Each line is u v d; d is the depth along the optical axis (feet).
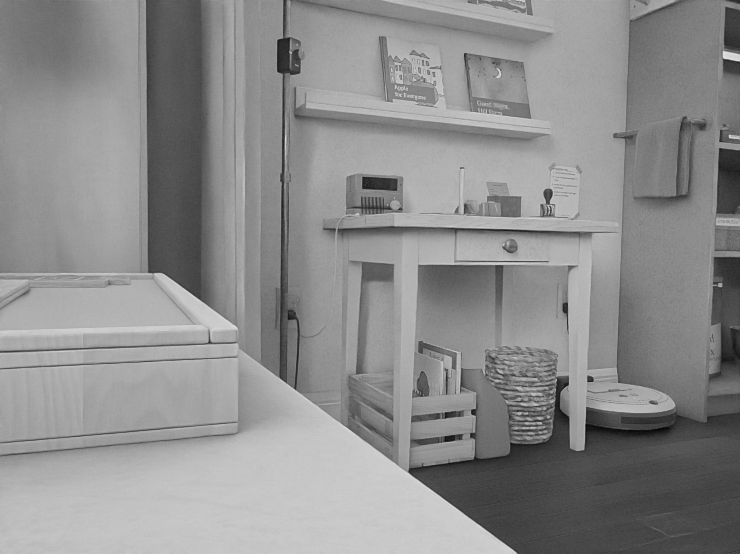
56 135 3.134
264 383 1.208
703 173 6.409
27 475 0.718
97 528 0.589
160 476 0.722
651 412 5.925
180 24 4.755
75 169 3.089
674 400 6.739
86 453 0.795
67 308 1.249
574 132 7.056
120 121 3.101
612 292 7.406
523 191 6.820
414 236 4.712
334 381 6.053
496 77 6.507
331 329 6.013
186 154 4.836
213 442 0.848
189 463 0.766
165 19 4.707
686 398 6.603
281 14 5.660
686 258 6.596
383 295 6.214
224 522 0.607
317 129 5.852
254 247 4.358
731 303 8.191
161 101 4.736
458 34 6.397
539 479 4.778
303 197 5.832
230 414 0.882
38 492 0.670
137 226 3.203
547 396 5.619
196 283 4.941
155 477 0.719
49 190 3.156
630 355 7.286
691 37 6.531
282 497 0.669
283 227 5.072
